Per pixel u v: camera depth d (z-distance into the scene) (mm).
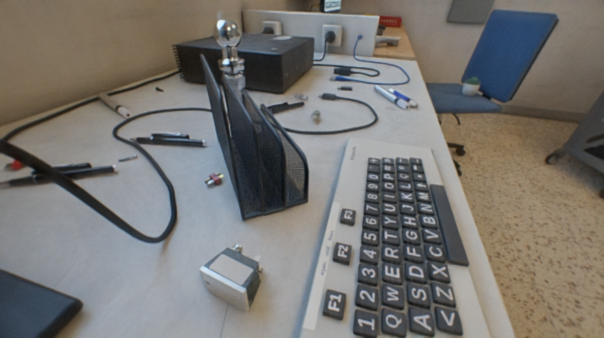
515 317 885
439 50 2337
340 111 524
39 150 366
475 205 1364
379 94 623
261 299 197
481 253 240
